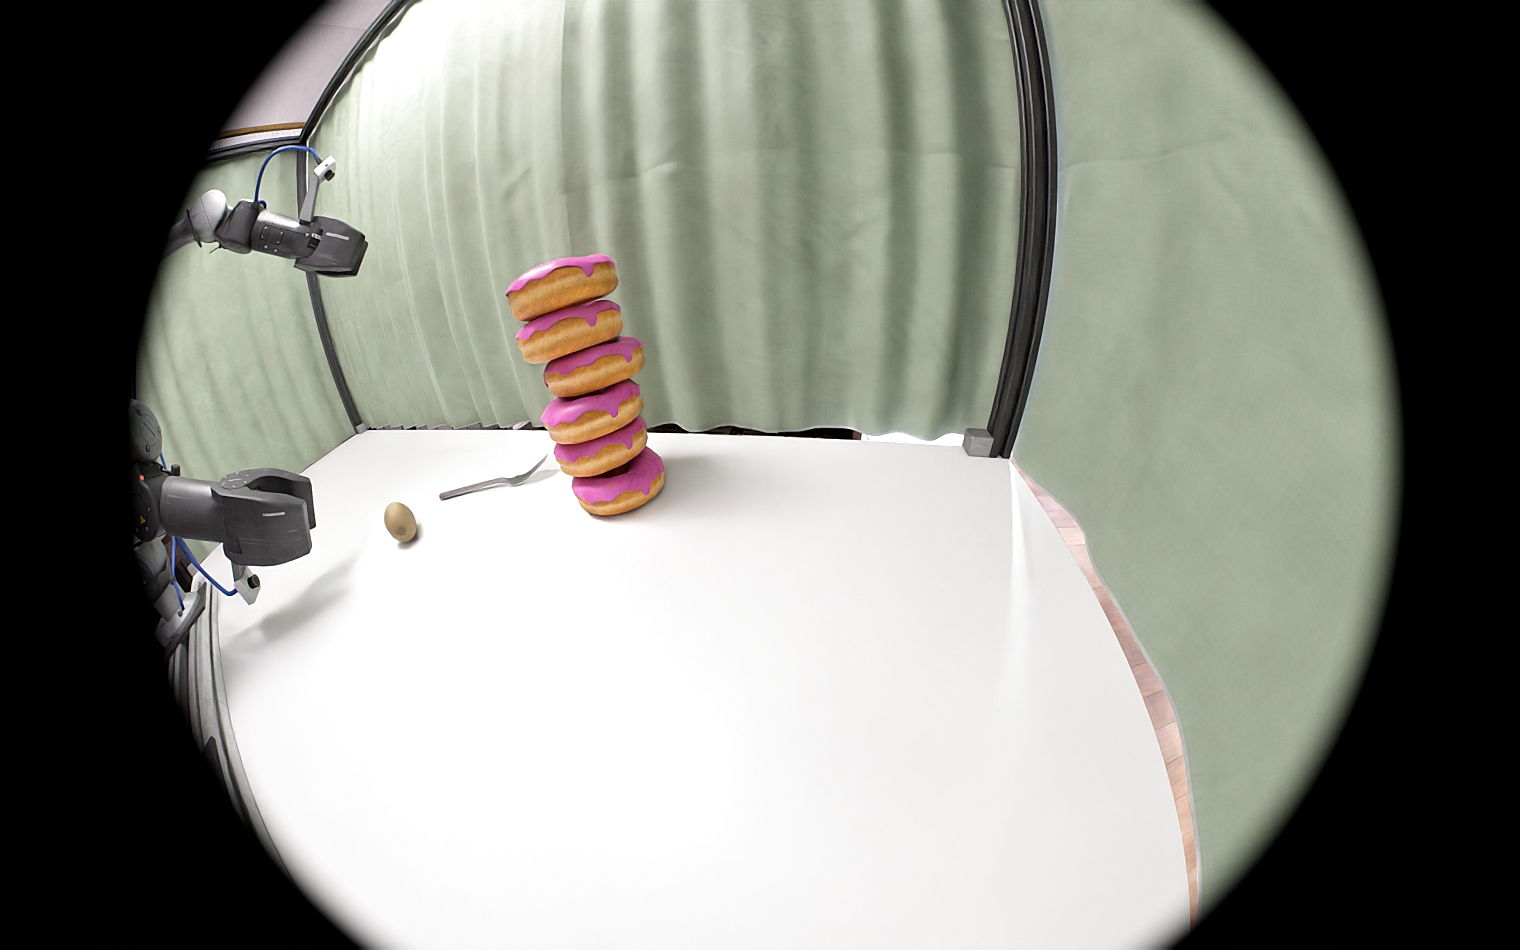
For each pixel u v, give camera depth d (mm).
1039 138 183
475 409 561
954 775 118
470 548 273
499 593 230
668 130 270
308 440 478
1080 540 1185
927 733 142
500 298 408
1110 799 72
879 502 321
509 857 72
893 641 197
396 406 575
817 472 371
